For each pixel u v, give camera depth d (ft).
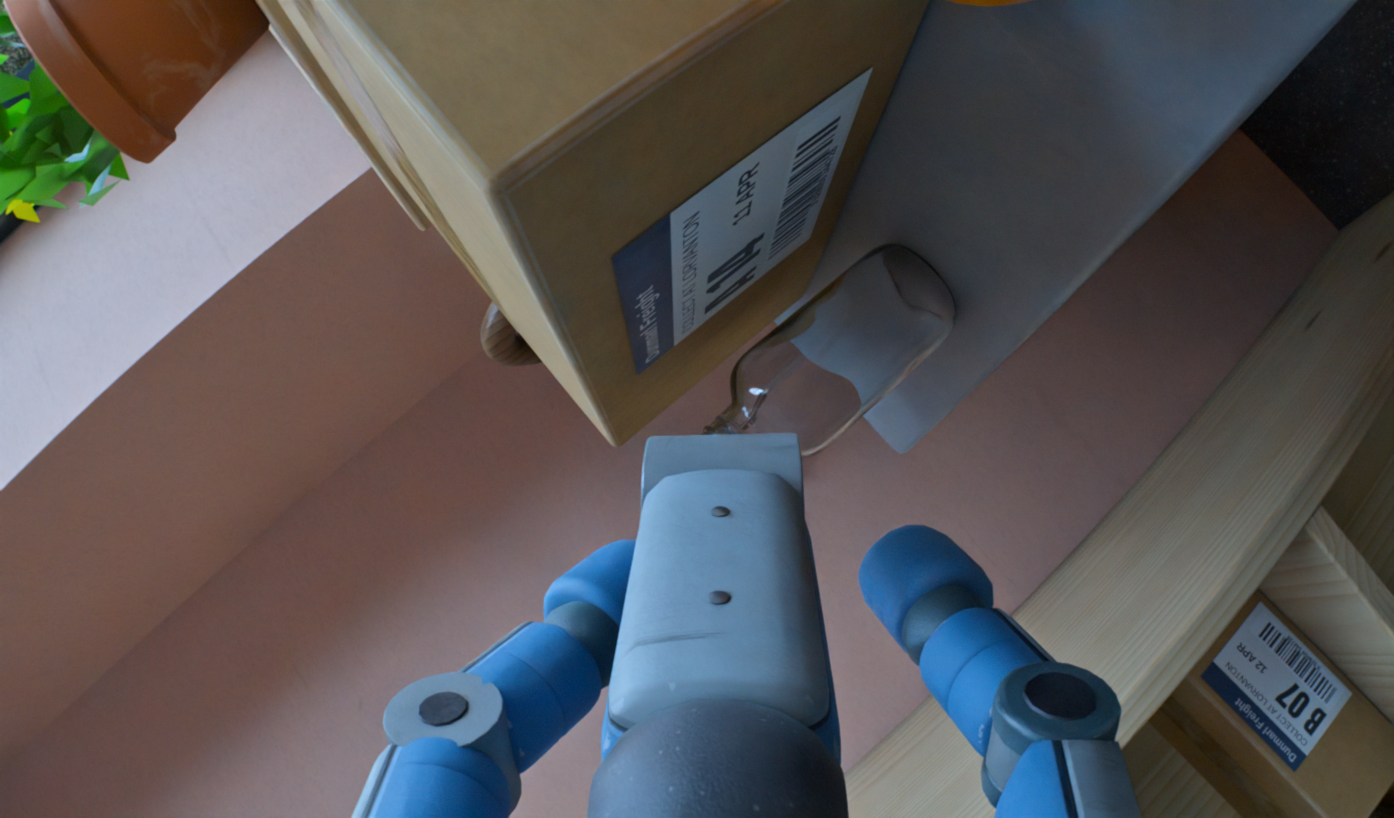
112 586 2.060
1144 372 2.688
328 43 0.550
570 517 2.555
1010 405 2.656
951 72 0.600
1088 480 2.582
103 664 2.334
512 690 0.441
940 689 0.471
